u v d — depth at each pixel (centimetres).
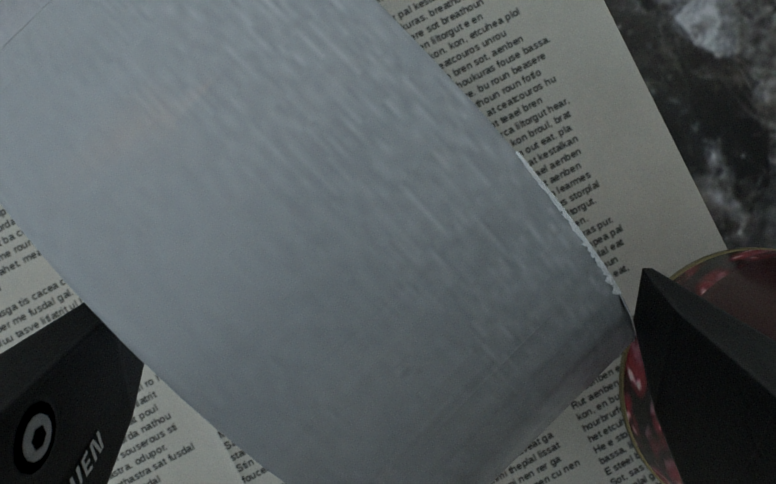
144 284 9.5
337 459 10.4
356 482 10.7
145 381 21.6
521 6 22.0
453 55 21.9
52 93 10.1
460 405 10.9
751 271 19.0
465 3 21.9
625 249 22.3
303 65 9.6
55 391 9.7
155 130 9.7
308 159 9.6
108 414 11.1
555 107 22.1
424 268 10.0
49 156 9.8
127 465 21.7
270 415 9.9
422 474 11.3
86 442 10.6
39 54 10.4
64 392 9.9
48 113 10.0
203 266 9.5
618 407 22.3
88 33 10.3
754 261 19.8
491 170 9.9
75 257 9.5
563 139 22.1
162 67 9.8
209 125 9.6
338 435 10.3
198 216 9.5
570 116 22.1
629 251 22.3
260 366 9.7
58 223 9.6
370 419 10.4
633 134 22.2
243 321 9.6
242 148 9.5
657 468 21.0
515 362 11.1
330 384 10.0
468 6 21.9
